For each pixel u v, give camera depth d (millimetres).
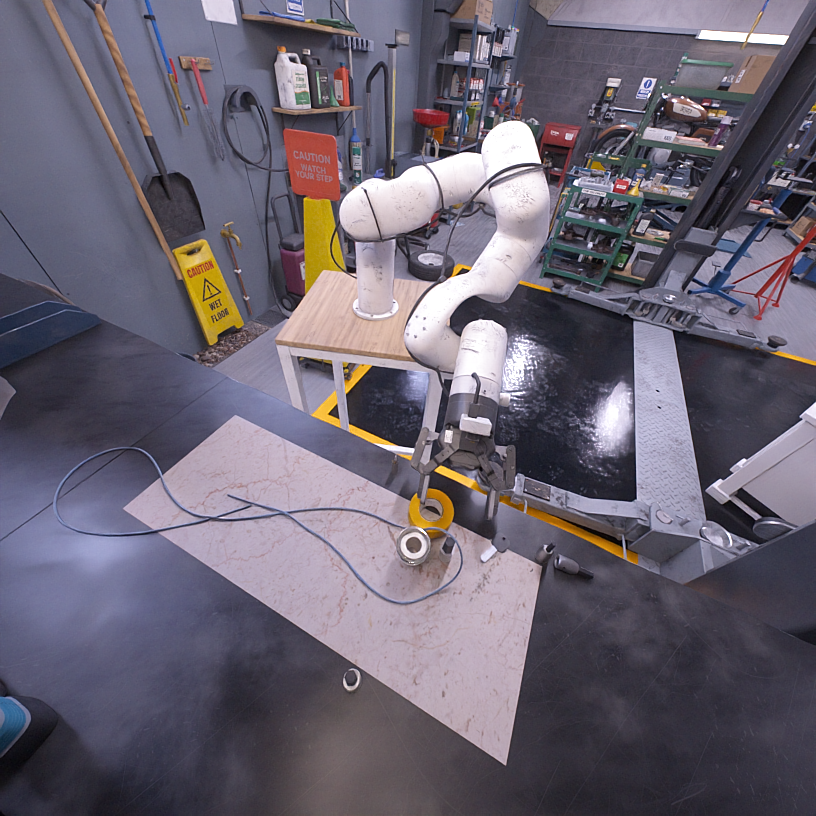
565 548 466
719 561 1202
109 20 1371
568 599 421
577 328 2893
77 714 318
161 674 342
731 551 1266
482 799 300
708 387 2450
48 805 279
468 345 512
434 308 521
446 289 528
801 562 832
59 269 1500
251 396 622
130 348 691
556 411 2150
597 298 3102
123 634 362
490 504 443
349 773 305
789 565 858
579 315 3057
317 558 431
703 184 2650
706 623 414
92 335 711
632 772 319
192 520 453
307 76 2166
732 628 412
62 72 1307
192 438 547
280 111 2124
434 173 633
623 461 1906
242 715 326
